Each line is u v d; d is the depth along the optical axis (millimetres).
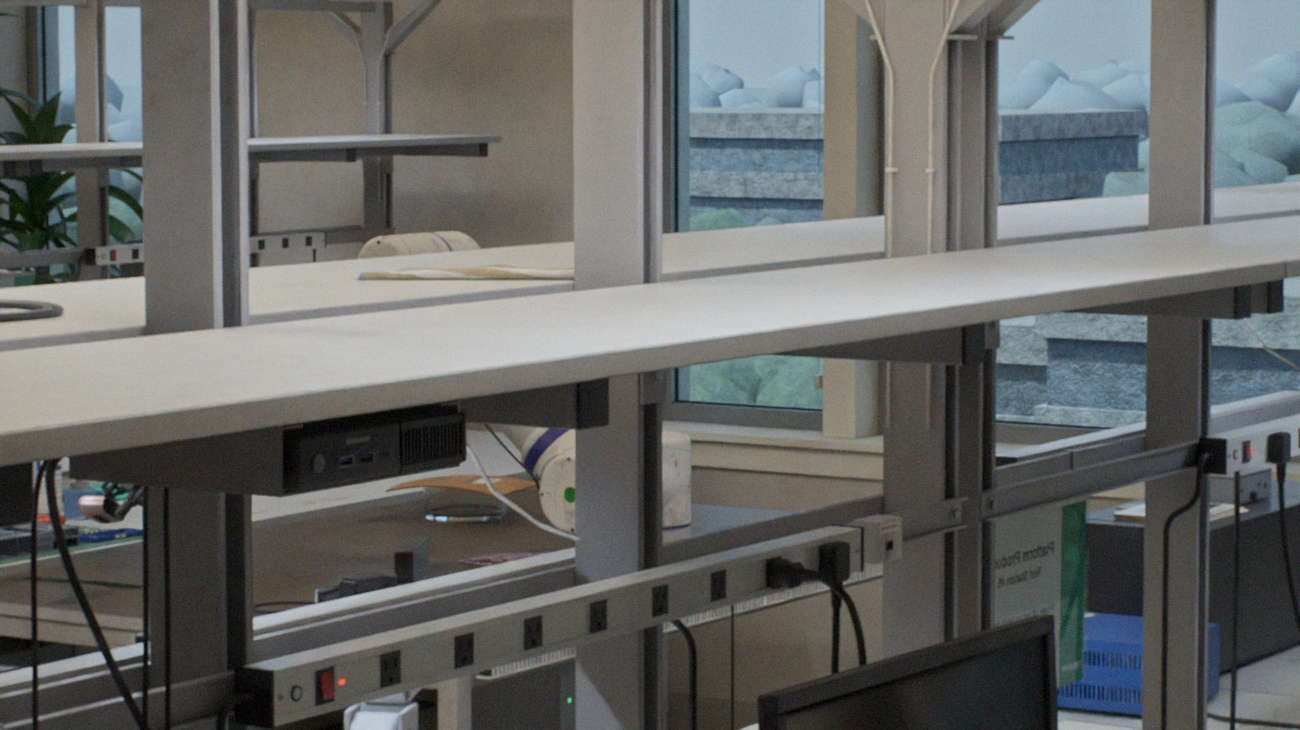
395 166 9552
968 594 3560
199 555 2500
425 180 9498
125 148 7753
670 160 9248
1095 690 5140
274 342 2355
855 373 8841
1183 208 4018
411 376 2098
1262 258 3338
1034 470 3814
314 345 2329
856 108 8776
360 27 9581
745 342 2437
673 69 9235
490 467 8309
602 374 2279
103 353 2268
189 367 2162
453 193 9449
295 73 9722
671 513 6372
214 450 2105
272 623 2687
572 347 2309
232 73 2487
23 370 2143
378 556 6887
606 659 3011
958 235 3477
